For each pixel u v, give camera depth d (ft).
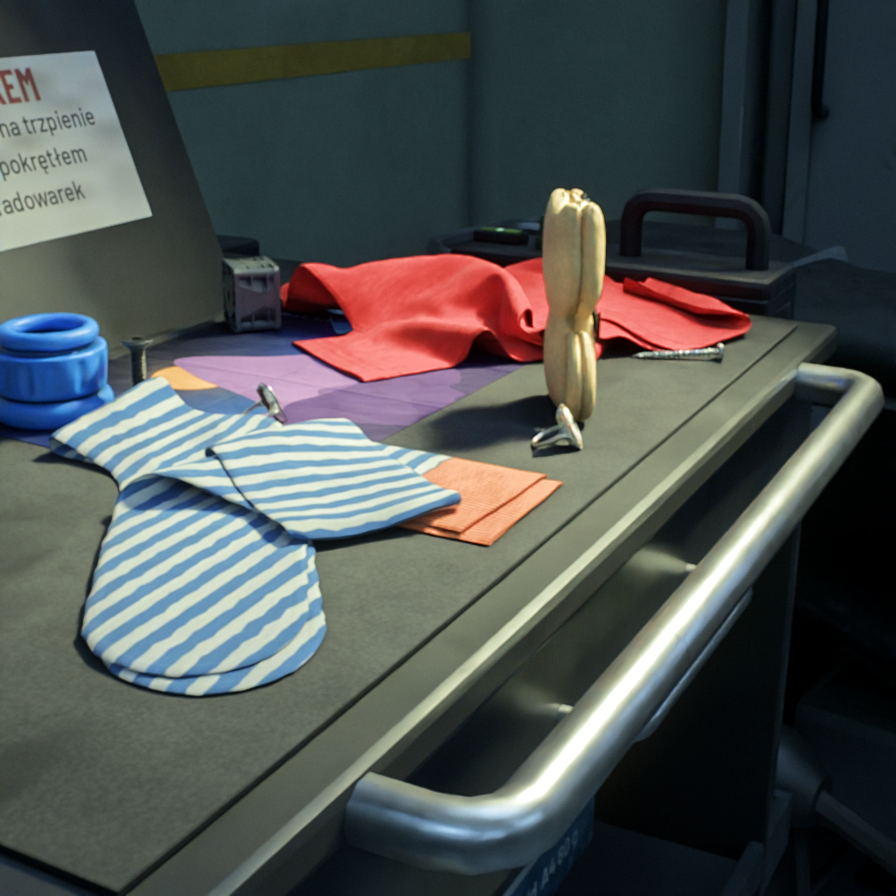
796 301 4.796
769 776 3.259
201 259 3.013
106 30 2.916
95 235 2.756
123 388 2.425
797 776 4.924
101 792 1.227
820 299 4.804
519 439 2.179
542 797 1.264
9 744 1.301
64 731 1.326
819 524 4.726
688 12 6.514
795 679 5.571
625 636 2.036
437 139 6.923
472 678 1.482
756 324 2.910
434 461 2.033
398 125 6.560
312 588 1.631
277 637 1.493
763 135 6.469
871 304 4.732
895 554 4.592
